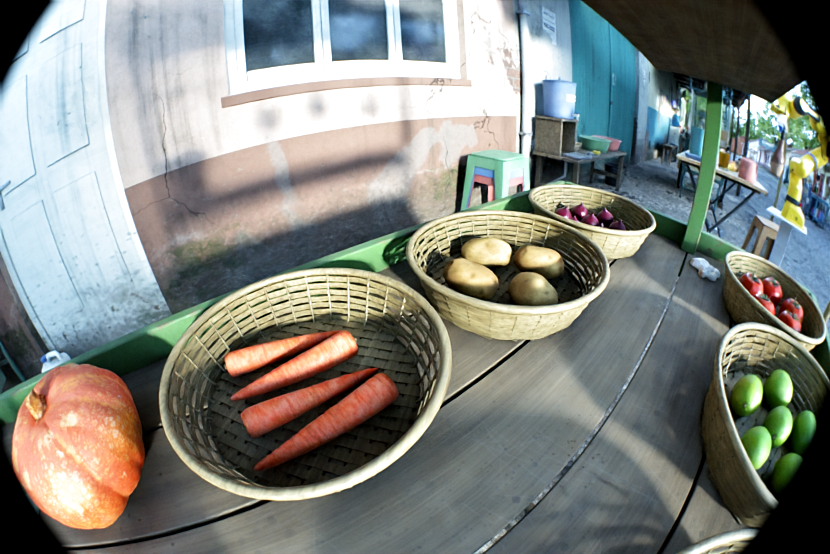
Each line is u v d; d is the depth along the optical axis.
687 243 0.449
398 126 1.582
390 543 0.151
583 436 0.206
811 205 2.660
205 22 0.811
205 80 0.942
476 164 1.788
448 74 1.686
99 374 0.169
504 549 0.138
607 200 0.586
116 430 0.141
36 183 0.603
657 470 0.156
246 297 0.325
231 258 1.328
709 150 0.347
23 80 0.331
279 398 0.234
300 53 1.193
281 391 0.271
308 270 0.351
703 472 0.132
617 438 0.195
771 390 0.136
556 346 0.303
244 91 1.110
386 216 1.776
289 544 0.145
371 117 1.474
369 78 1.365
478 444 0.218
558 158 2.124
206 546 0.128
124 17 0.560
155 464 0.180
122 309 1.096
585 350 0.292
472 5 1.478
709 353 0.242
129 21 0.588
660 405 0.209
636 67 3.514
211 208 1.185
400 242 0.464
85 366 0.166
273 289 0.345
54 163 0.650
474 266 0.371
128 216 0.988
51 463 0.074
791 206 0.684
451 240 0.529
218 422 0.231
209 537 0.135
